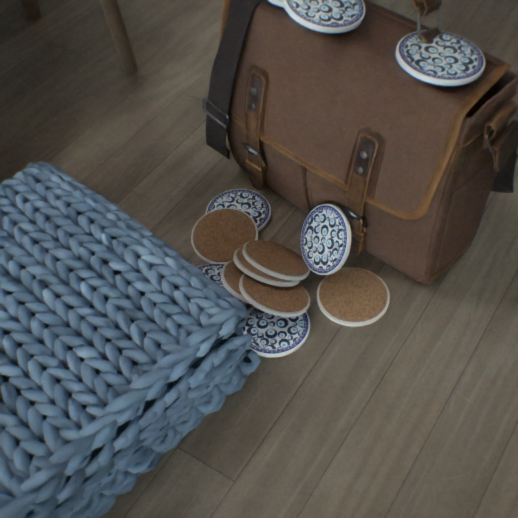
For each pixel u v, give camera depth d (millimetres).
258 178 1082
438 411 881
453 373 915
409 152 841
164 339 786
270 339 948
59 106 1299
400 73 805
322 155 939
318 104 908
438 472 831
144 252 868
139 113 1278
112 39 1433
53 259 865
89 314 811
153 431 754
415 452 848
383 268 1030
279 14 894
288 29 890
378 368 923
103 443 718
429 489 818
